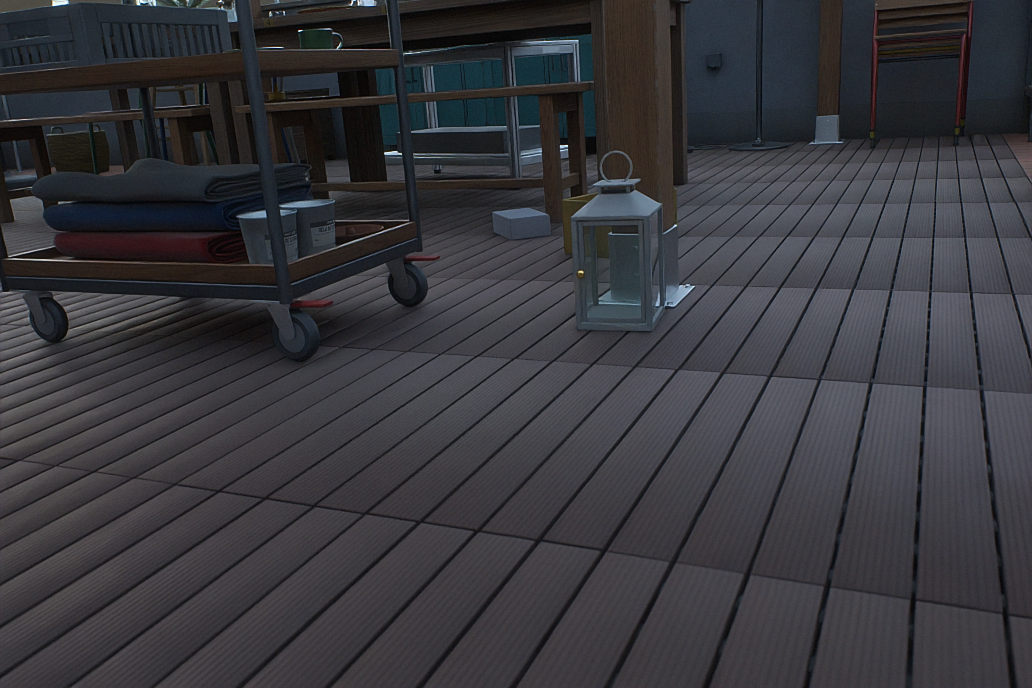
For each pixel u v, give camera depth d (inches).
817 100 199.02
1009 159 150.83
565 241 99.65
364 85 168.51
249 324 79.36
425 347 68.62
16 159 298.31
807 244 95.69
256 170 74.29
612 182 68.56
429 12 122.38
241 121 139.26
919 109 198.36
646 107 71.94
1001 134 191.32
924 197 119.58
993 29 188.72
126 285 70.51
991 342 60.31
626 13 70.49
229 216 71.66
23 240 141.17
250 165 80.16
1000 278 76.22
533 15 116.64
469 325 73.85
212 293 67.11
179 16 75.39
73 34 67.78
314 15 126.76
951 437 46.18
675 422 50.69
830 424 48.89
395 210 144.68
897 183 133.59
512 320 74.41
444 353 66.80
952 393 51.96
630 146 73.37
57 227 77.16
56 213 76.19
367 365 65.21
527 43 155.40
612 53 71.82
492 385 59.00
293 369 65.55
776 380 56.14
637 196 68.15
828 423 49.04
